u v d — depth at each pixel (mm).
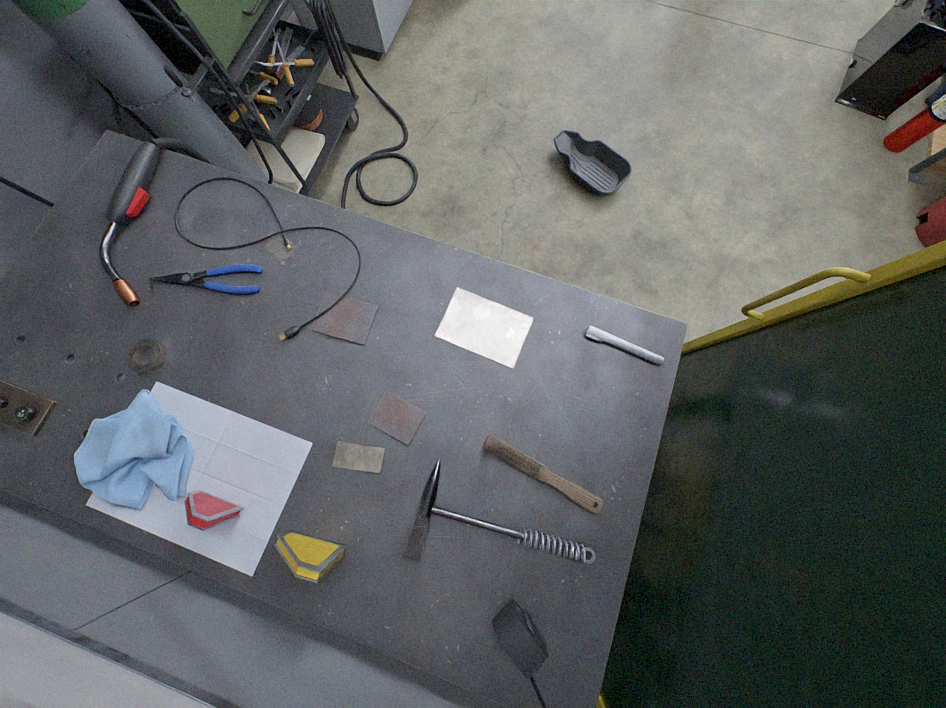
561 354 631
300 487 584
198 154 797
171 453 585
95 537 601
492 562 559
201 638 483
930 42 1511
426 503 558
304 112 1582
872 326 368
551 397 615
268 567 559
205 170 715
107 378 625
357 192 1702
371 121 1790
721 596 434
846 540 324
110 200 666
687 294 1585
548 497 580
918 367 316
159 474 571
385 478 587
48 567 508
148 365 615
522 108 1804
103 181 710
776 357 480
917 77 1617
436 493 569
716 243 1638
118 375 628
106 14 841
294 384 621
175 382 623
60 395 618
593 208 1680
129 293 638
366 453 594
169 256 675
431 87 1834
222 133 1208
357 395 617
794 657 333
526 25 1920
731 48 1881
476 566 558
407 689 525
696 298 1581
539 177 1717
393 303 653
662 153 1744
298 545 524
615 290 1590
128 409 594
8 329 644
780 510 397
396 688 519
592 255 1627
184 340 639
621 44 1890
